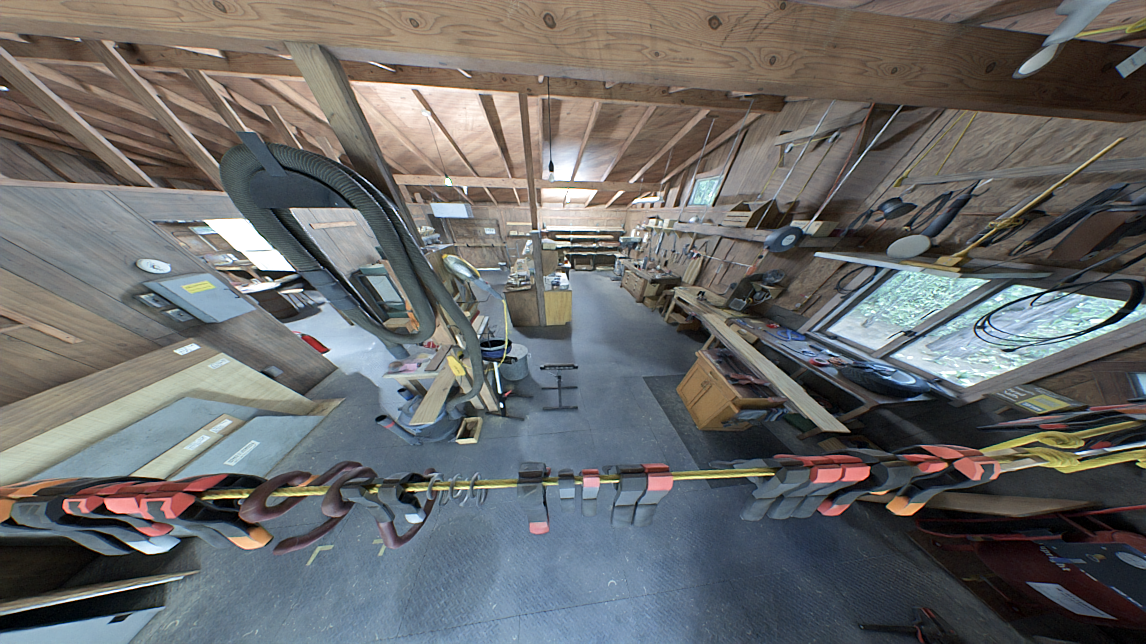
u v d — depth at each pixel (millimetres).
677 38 674
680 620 1151
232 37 602
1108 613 966
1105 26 779
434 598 1202
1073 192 1133
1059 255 984
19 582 1125
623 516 273
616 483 263
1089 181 1099
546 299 3647
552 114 2732
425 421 1332
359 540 1406
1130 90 878
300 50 624
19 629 883
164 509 199
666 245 4809
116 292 1438
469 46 647
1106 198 889
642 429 2160
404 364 1786
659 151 3610
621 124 2934
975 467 230
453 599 1200
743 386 1653
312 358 2596
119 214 1469
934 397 1585
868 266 1853
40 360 1209
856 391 1639
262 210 679
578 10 622
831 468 230
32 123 2830
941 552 1390
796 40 700
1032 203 972
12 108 2450
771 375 1673
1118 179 1044
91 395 1210
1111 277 1063
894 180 1335
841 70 758
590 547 1395
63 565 1227
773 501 288
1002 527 1382
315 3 575
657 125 2961
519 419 2210
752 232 2246
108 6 551
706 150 3461
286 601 1184
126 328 1463
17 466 1028
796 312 2419
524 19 624
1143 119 983
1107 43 775
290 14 583
